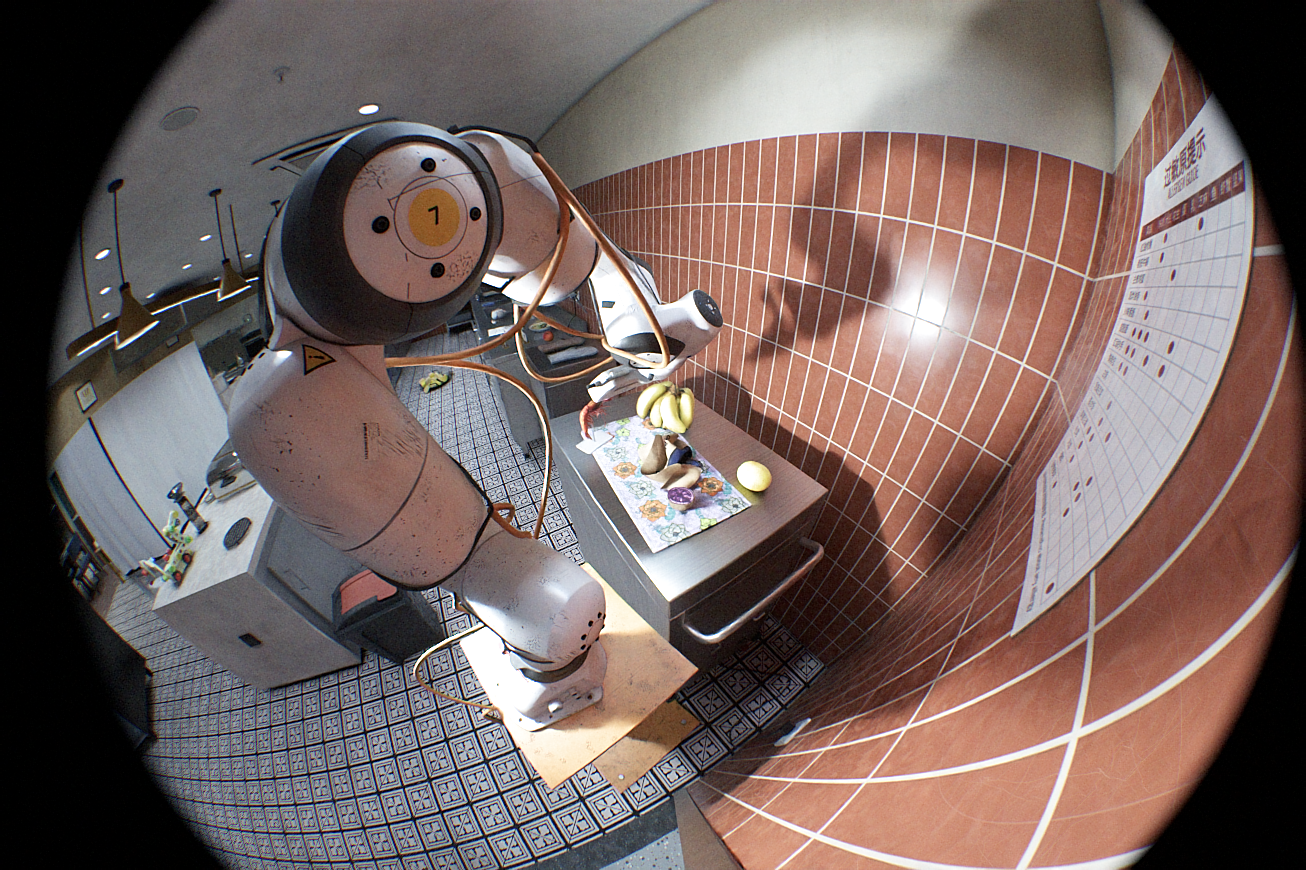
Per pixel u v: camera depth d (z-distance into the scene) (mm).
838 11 344
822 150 607
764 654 1302
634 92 1017
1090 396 198
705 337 494
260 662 534
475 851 448
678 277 1270
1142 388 94
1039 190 279
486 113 1302
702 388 1388
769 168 750
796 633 1346
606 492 737
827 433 933
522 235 199
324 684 789
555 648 238
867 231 621
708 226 1033
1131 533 70
